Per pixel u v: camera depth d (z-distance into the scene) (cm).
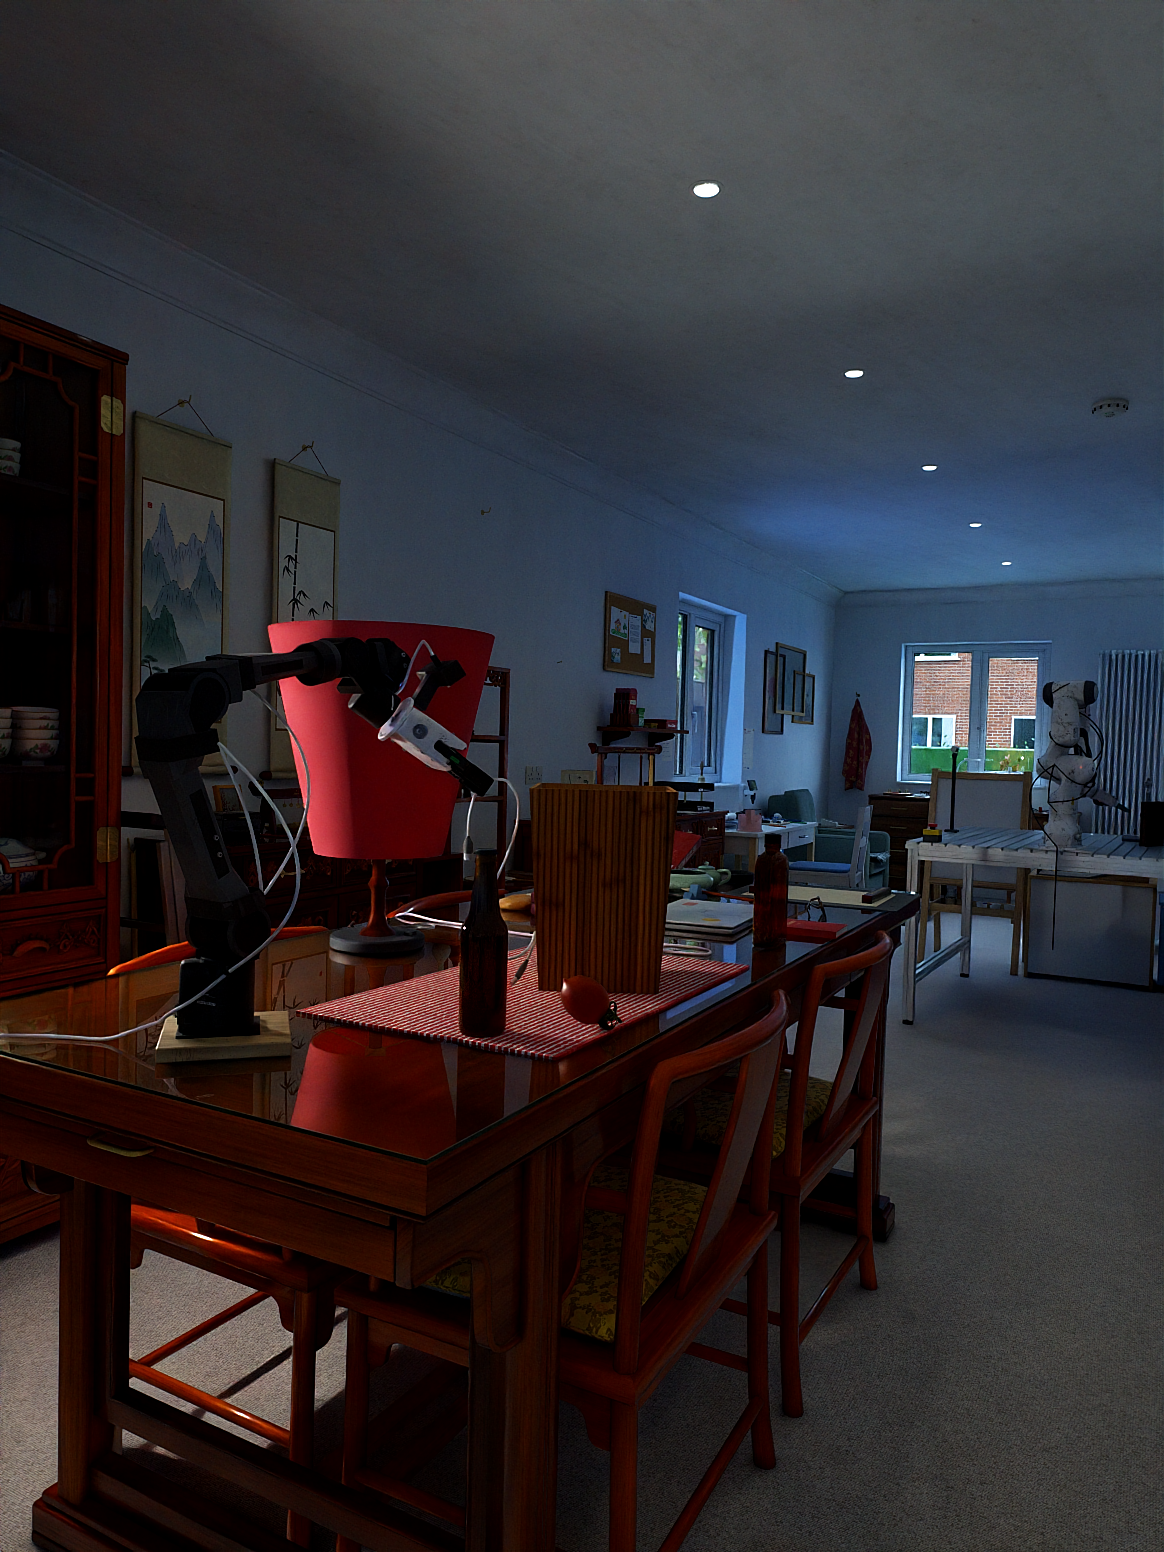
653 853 158.4
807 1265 250.6
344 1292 151.1
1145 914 554.8
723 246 298.0
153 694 121.0
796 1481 176.6
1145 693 834.4
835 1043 441.1
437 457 434.7
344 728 177.2
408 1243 101.0
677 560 649.4
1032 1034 463.6
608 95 230.1
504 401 439.0
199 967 127.6
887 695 937.9
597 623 562.0
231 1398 194.6
